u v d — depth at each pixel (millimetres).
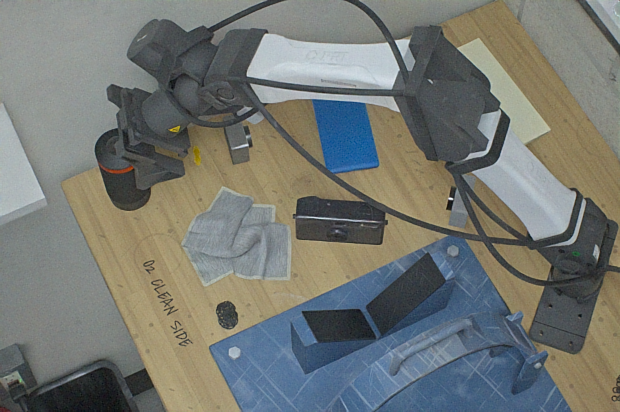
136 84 1544
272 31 1591
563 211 1379
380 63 1254
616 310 1522
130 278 1542
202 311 1521
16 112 1470
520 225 1580
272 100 1341
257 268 1528
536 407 1448
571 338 1492
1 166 1391
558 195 1375
